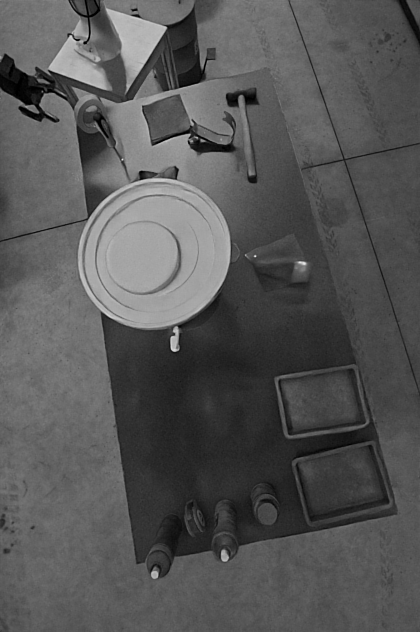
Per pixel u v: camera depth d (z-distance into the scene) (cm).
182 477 85.1
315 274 91.9
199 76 204.9
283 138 100.6
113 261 54.8
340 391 85.3
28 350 184.7
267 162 99.5
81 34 111.8
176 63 183.6
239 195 98.3
